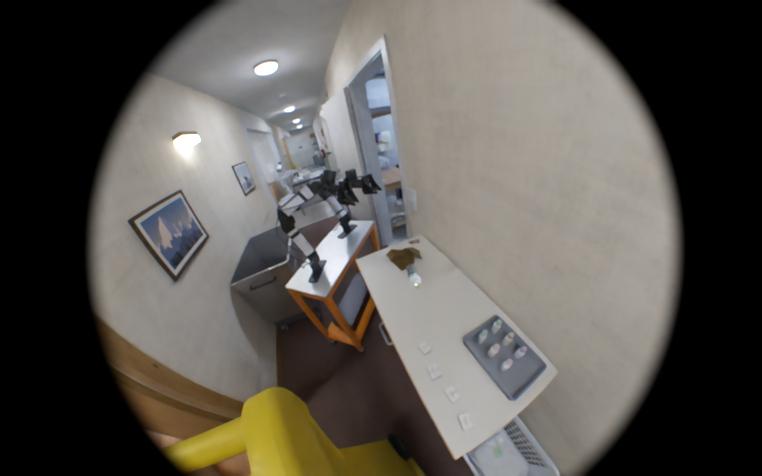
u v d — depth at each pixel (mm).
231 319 1072
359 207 2641
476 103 468
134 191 455
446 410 472
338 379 1318
